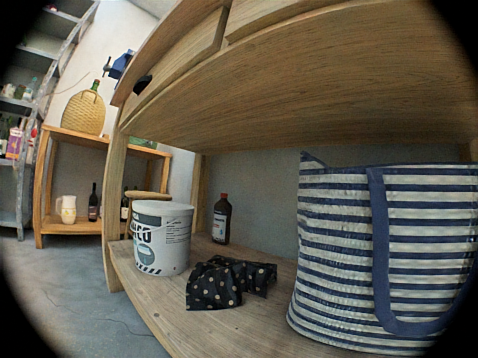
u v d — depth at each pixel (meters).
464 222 0.080
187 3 0.183
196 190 0.864
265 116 0.361
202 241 0.703
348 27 0.106
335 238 0.193
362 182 0.184
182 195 1.128
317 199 0.222
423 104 0.167
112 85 1.117
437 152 0.315
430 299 0.086
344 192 0.197
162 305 0.242
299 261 0.226
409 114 0.212
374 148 0.474
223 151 0.757
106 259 0.457
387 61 0.127
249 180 0.797
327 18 0.104
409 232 0.130
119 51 1.092
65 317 0.217
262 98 0.286
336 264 0.180
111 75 0.452
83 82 0.890
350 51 0.137
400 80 0.146
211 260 0.496
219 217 0.702
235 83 0.246
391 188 0.158
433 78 0.109
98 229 0.801
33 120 0.481
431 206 0.117
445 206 0.104
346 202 0.193
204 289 0.313
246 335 0.196
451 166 0.105
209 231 0.918
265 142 0.562
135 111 0.381
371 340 0.115
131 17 1.074
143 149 1.060
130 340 0.265
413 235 0.126
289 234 0.637
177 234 0.386
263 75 0.219
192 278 0.361
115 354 0.196
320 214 0.213
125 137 0.543
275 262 0.530
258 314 0.255
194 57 0.201
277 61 0.185
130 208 0.903
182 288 0.320
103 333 0.245
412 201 0.136
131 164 1.350
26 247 0.386
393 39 0.094
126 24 1.059
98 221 0.951
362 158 0.501
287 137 0.486
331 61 0.163
